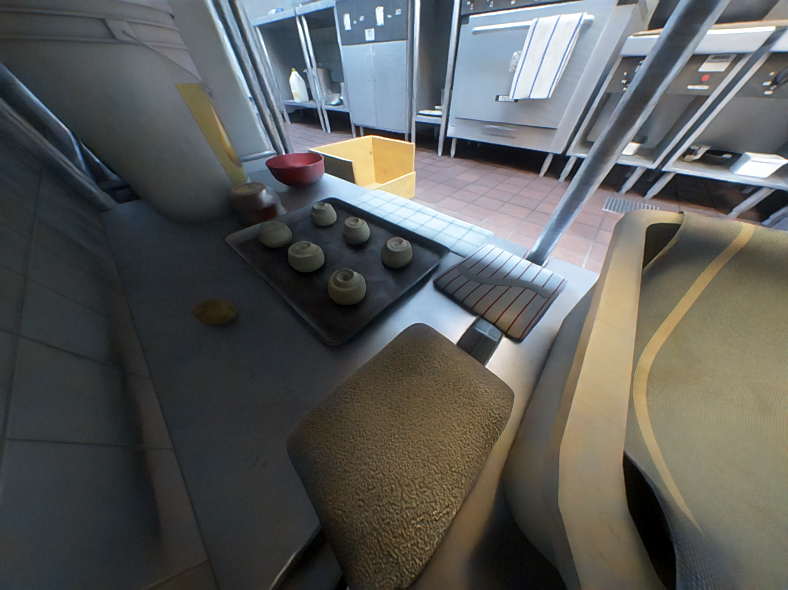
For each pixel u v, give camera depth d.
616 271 0.159
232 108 0.828
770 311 0.183
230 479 0.204
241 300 0.365
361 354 0.295
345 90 2.069
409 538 0.148
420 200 1.184
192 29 0.672
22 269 0.287
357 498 0.162
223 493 0.197
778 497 0.126
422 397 0.207
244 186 0.532
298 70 2.813
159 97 0.397
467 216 1.051
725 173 0.999
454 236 0.504
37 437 0.174
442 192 1.260
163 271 0.419
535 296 0.358
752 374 0.175
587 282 0.397
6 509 0.136
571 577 0.065
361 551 0.150
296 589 0.168
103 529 0.166
